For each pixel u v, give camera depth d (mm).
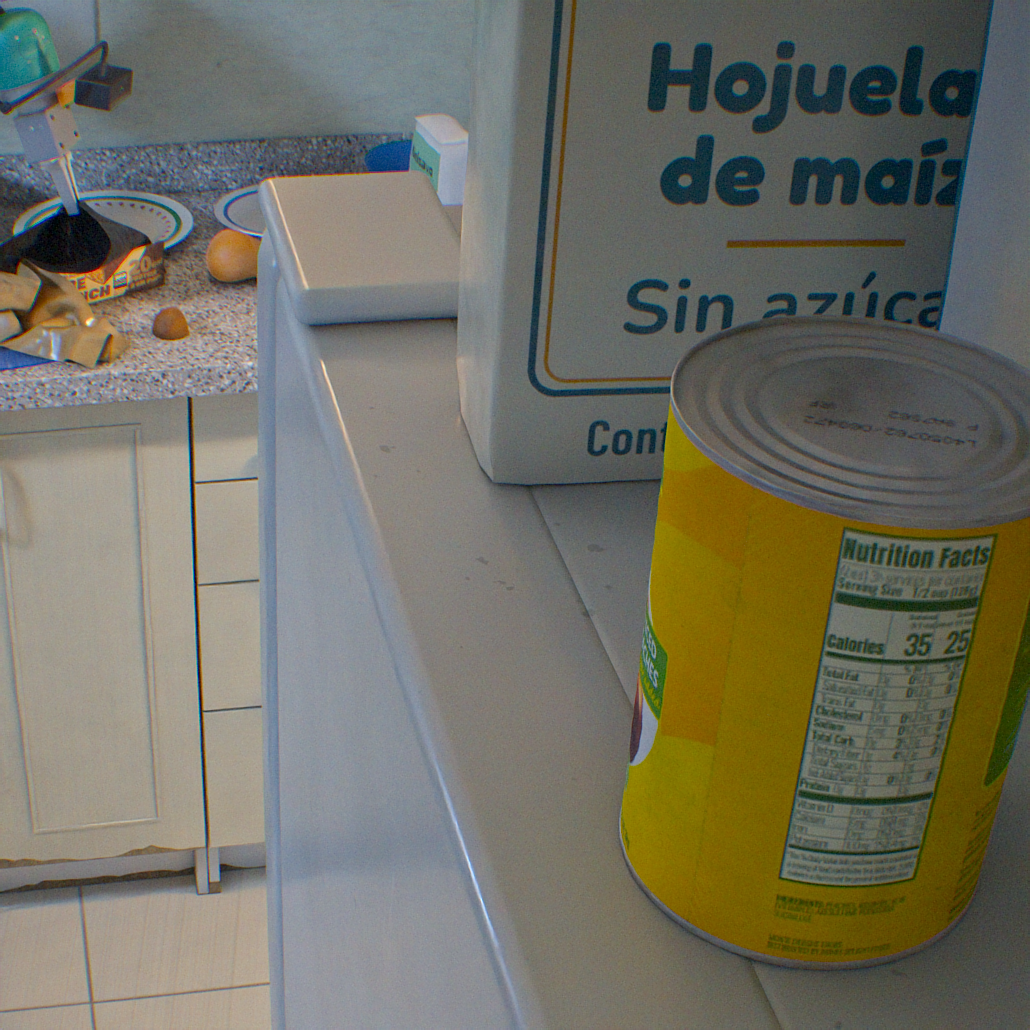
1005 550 320
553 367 490
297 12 2527
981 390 353
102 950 2659
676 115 455
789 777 346
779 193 473
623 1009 359
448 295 582
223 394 2293
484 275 488
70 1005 2570
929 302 501
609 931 376
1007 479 326
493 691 436
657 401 502
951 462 329
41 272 2231
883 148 471
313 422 551
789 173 470
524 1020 357
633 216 468
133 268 2322
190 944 2684
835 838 351
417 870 445
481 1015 387
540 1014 357
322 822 613
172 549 2401
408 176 651
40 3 2419
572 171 458
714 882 367
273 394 662
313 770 623
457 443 526
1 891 2732
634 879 389
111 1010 2568
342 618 527
